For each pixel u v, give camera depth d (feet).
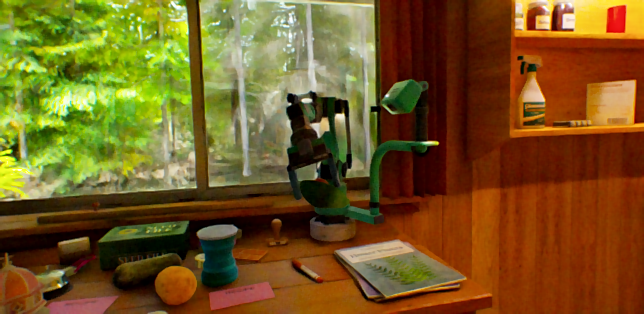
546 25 4.275
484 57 4.187
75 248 3.071
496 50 3.983
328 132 3.540
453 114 4.549
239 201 3.784
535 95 4.159
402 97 2.496
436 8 4.123
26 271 1.968
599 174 5.156
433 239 4.610
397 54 4.061
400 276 2.534
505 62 3.855
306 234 3.691
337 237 3.435
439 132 4.225
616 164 5.212
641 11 5.064
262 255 3.075
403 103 2.502
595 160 5.123
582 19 4.854
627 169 5.264
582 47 4.831
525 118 4.158
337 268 2.821
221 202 3.754
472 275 4.785
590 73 4.949
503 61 3.884
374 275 2.564
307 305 2.267
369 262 2.800
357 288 2.476
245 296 2.391
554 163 4.965
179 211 3.664
